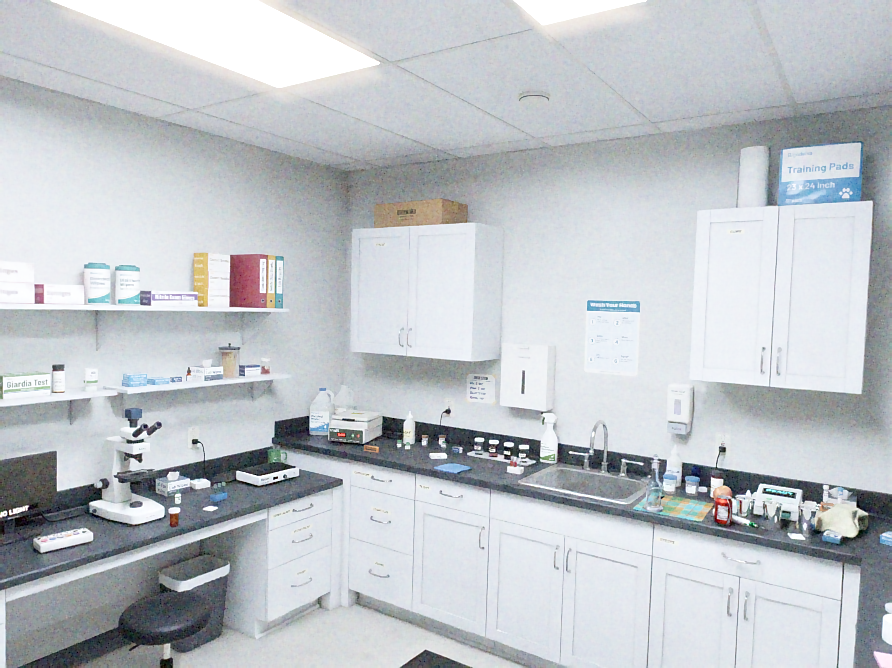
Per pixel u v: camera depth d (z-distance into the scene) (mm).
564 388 3611
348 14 2027
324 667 3130
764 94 2650
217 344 3661
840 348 2600
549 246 3640
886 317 2776
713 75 2455
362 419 3900
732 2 1875
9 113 2740
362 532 3670
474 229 3529
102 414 3136
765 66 2351
